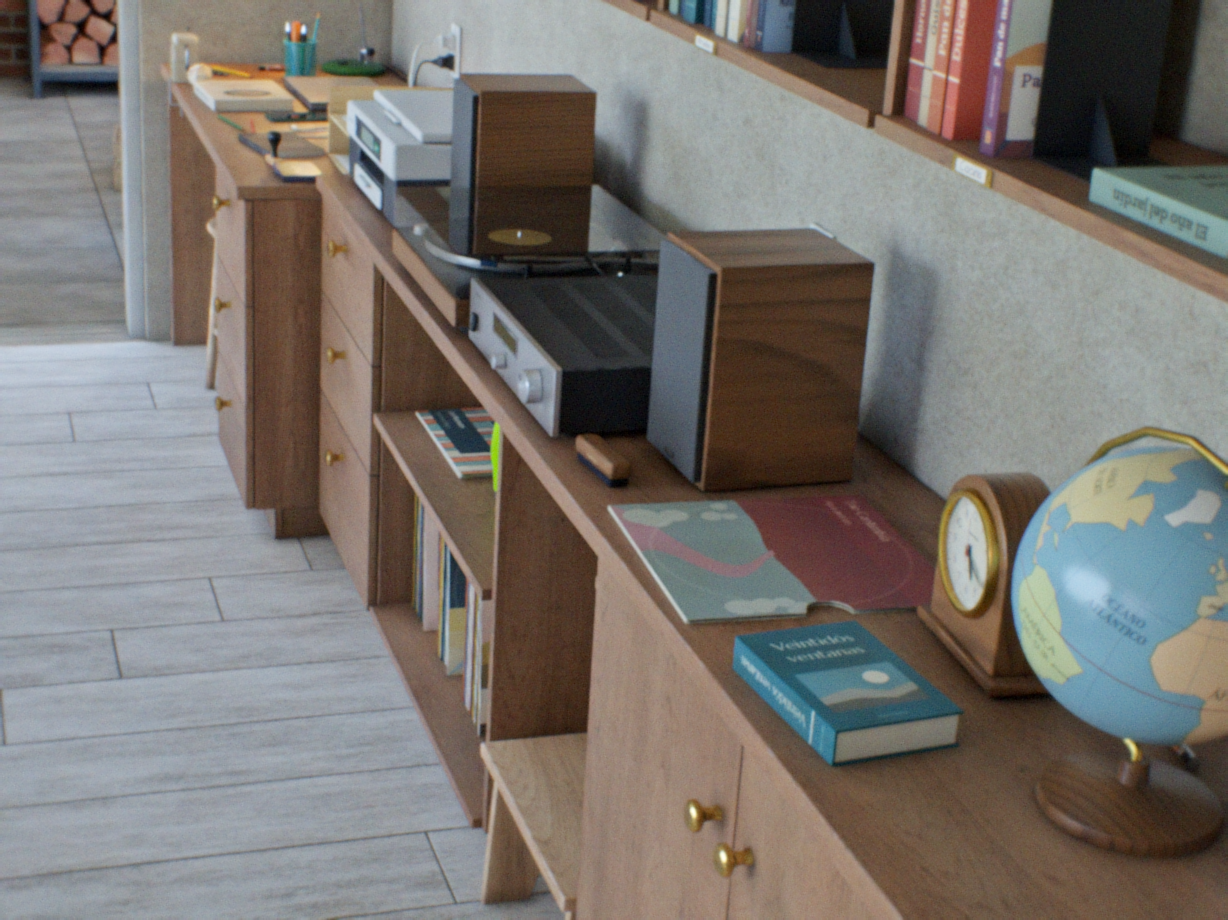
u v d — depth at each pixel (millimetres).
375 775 3277
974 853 1662
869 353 2611
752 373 2361
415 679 3414
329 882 2973
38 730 3350
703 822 1954
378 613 3653
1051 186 1680
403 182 3481
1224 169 1660
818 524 2314
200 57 5155
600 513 2320
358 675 3609
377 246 3395
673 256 2403
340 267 3761
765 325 2344
